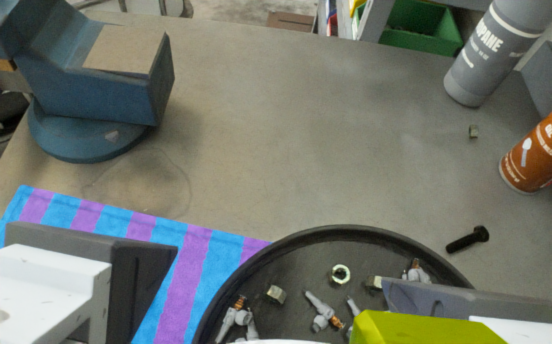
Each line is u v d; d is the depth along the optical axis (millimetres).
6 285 61
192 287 347
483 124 508
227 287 317
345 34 802
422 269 360
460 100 514
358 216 410
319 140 460
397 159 458
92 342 66
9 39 295
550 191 457
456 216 423
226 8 1989
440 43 697
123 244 77
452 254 396
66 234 73
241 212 399
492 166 469
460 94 508
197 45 531
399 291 113
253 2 2043
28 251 69
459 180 451
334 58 545
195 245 370
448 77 521
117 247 74
